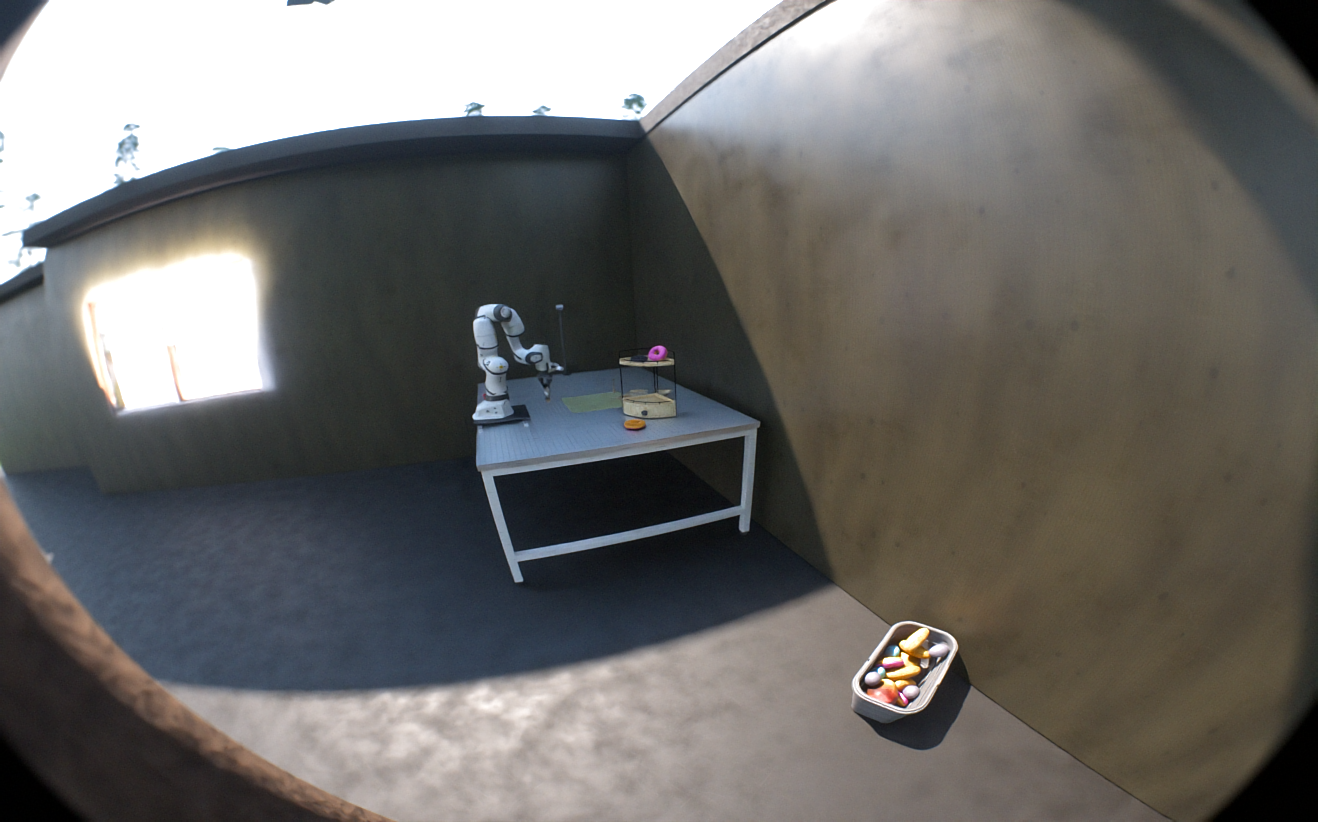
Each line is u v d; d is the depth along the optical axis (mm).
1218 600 315
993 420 1028
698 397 2567
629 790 796
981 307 1006
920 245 1148
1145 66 267
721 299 2377
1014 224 832
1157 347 550
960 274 1044
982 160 840
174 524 2029
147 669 754
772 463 2183
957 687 1014
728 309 2330
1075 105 510
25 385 2011
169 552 1688
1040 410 881
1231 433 377
